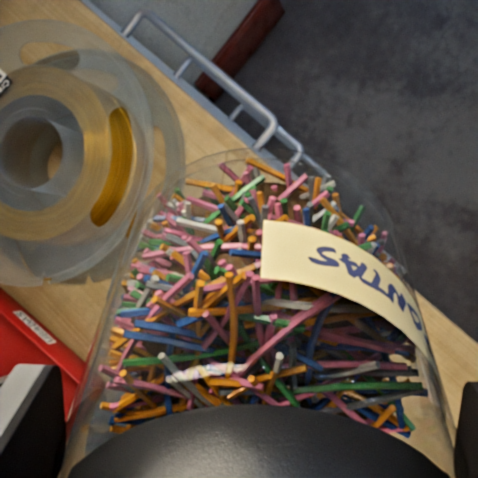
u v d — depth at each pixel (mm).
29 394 105
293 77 1359
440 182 1263
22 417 99
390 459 94
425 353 123
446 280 1248
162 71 563
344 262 124
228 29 1262
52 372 112
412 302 136
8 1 566
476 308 1231
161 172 517
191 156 510
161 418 96
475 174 1246
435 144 1270
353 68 1325
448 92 1270
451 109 1266
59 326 533
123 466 94
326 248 125
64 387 525
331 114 1331
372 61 1315
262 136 612
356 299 116
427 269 1259
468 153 1252
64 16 550
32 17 559
